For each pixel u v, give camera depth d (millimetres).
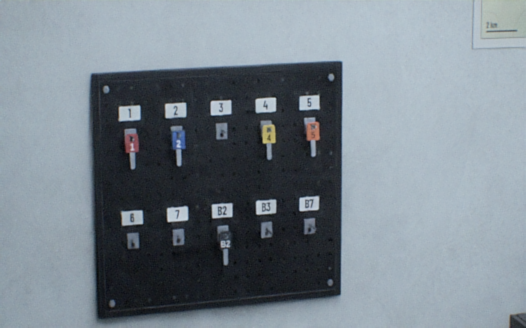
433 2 2333
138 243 2238
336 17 2286
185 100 2218
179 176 2240
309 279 2345
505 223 2459
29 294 2221
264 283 2321
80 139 2196
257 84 2249
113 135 2193
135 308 2261
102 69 2185
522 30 2391
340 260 2355
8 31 2128
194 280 2283
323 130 2299
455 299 2458
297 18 2266
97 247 2222
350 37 2300
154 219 2241
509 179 2444
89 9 2160
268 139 2245
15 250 2199
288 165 2293
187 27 2213
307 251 2333
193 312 2312
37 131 2173
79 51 2168
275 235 2310
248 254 2302
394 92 2344
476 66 2381
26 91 2155
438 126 2381
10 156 2167
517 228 2468
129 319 2281
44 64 2155
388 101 2344
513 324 2366
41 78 2158
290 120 2278
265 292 2325
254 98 2252
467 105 2390
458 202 2422
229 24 2233
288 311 2364
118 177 2209
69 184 2205
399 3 2315
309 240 2331
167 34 2206
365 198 2366
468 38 2366
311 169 2306
